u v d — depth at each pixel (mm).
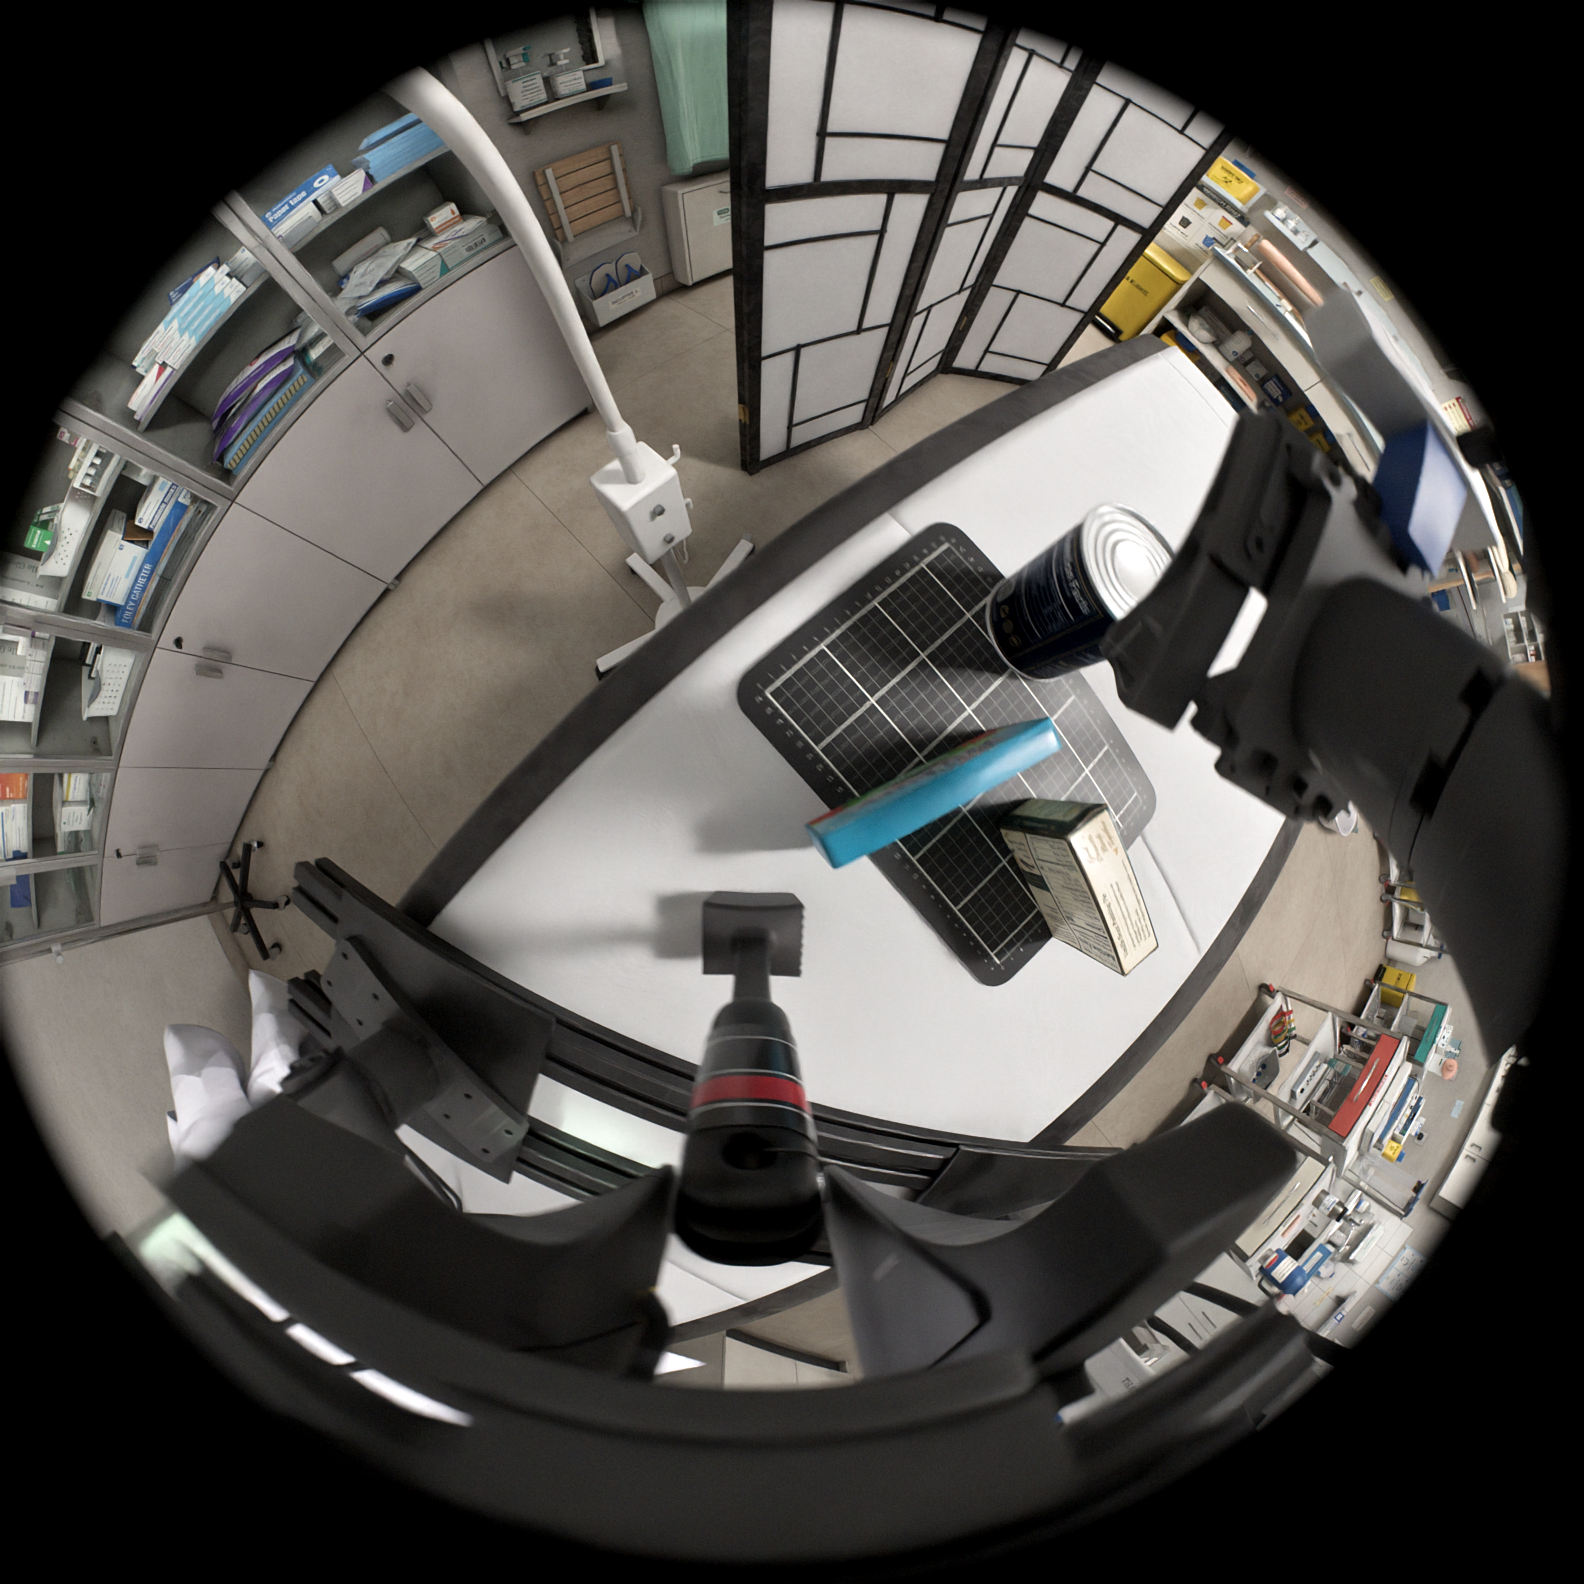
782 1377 992
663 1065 299
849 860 232
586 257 799
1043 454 313
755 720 307
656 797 309
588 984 310
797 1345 1233
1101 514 194
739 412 909
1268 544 66
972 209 416
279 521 599
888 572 307
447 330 555
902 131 200
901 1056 318
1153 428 315
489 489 1137
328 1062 167
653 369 1143
